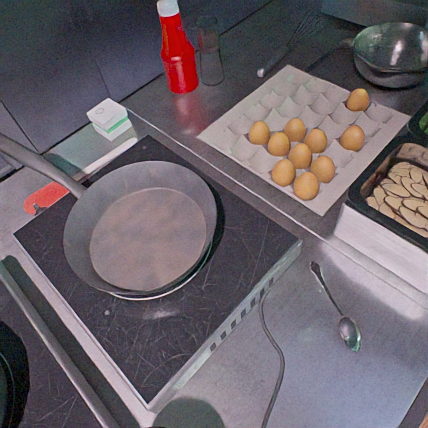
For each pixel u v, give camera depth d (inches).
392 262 19.93
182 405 17.82
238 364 18.65
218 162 27.09
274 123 28.25
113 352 17.28
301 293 20.50
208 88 32.51
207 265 19.46
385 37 31.15
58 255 20.85
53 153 29.63
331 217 23.23
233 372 18.45
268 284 19.52
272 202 24.41
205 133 27.64
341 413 16.91
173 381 16.41
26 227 22.30
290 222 23.33
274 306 20.22
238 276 18.89
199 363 17.72
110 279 19.41
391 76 27.20
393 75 27.04
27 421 15.92
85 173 27.51
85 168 27.78
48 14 60.54
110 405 18.16
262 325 19.46
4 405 15.73
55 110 70.78
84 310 18.69
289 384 17.86
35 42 61.40
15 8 56.57
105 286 18.35
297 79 31.09
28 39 60.34
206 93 32.12
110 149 29.18
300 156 23.99
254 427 16.96
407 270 19.44
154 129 30.04
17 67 61.43
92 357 19.65
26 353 17.70
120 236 20.97
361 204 19.48
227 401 17.71
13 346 17.98
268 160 25.88
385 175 22.90
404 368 17.73
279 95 30.35
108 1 66.88
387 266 20.51
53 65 65.75
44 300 21.95
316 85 30.17
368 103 27.18
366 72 28.43
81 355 19.77
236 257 19.55
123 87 79.73
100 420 15.79
